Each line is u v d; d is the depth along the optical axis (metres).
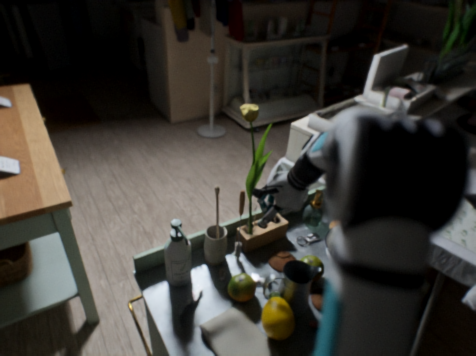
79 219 2.342
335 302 0.299
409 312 0.277
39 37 4.250
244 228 1.104
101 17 5.825
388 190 0.258
